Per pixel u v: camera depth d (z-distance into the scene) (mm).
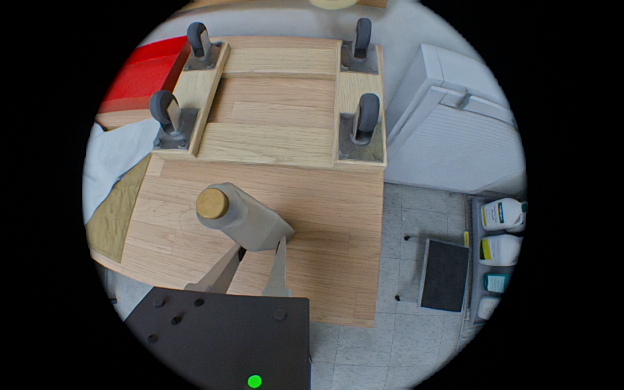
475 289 841
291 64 355
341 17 351
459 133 464
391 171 757
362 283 269
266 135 315
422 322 981
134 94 373
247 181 314
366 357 945
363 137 276
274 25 385
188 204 307
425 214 1140
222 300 102
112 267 281
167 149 292
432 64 349
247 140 314
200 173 320
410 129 483
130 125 331
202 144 315
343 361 944
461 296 805
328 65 352
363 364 935
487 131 424
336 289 268
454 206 1146
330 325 998
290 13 355
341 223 292
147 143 337
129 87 381
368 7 320
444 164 631
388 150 603
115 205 309
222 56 346
